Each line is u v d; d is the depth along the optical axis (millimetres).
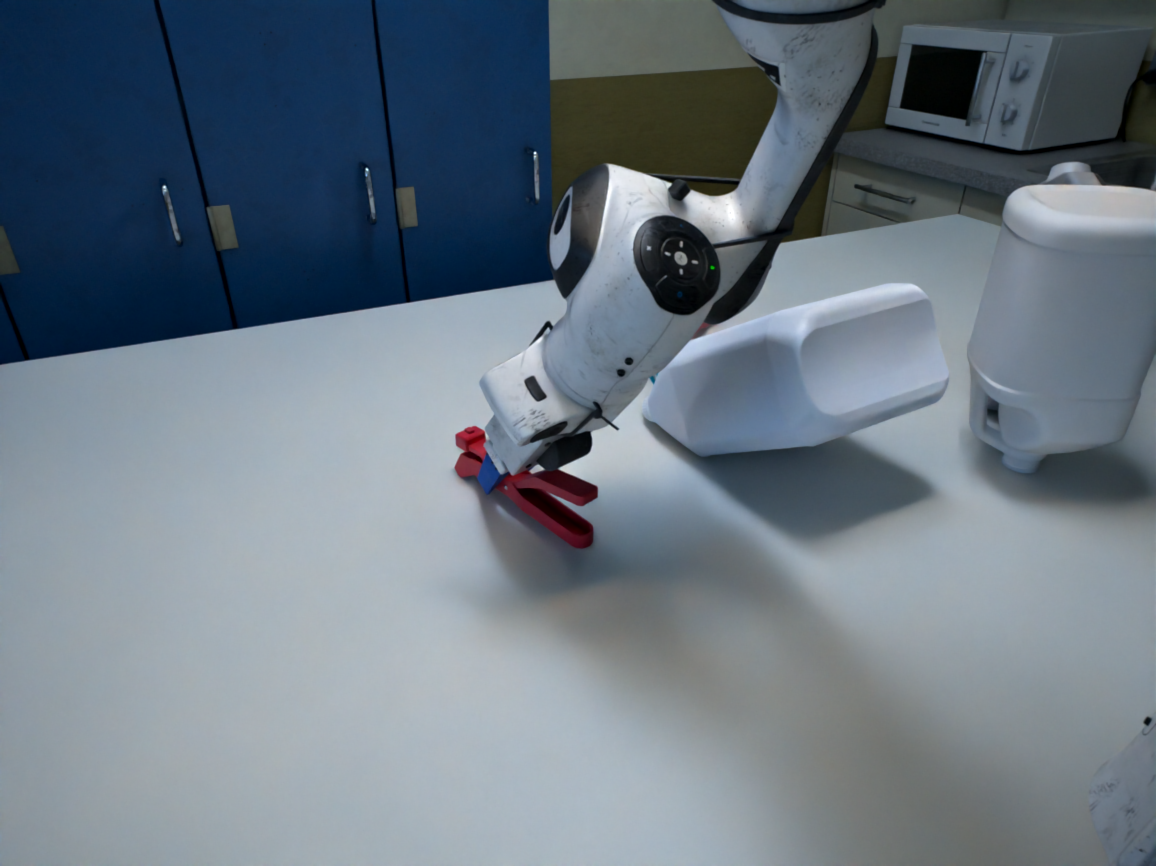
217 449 922
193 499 837
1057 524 802
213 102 1249
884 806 535
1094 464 897
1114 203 754
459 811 531
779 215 612
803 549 766
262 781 551
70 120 1184
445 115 1407
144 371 1096
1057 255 721
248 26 1225
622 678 628
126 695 616
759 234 625
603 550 764
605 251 573
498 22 1377
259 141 1300
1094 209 738
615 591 714
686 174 2207
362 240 1441
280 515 813
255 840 515
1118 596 712
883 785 549
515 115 1461
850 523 802
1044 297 741
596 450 921
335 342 1181
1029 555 760
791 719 595
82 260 1268
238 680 627
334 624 679
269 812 531
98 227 1258
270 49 1250
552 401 628
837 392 729
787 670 636
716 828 521
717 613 690
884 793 544
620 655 649
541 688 619
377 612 691
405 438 944
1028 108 2007
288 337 1196
